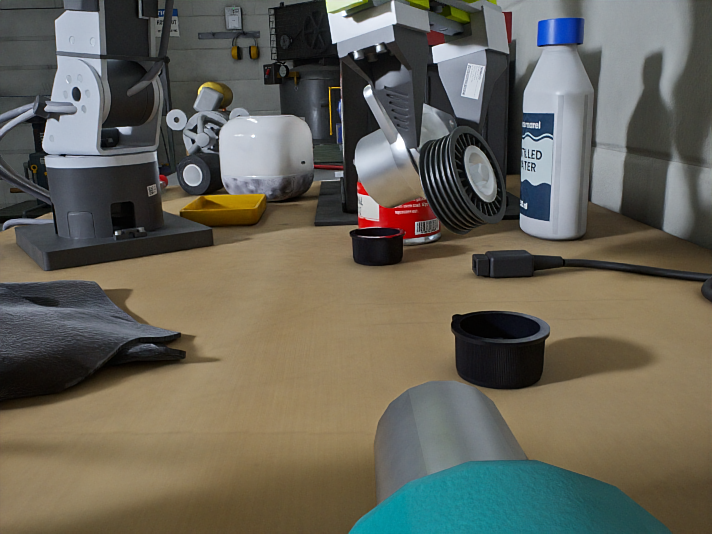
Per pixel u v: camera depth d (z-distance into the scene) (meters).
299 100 3.851
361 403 0.278
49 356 0.300
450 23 0.421
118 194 0.562
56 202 0.568
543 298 0.413
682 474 0.220
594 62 0.763
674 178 0.590
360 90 0.679
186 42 4.330
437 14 0.406
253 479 0.225
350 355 0.331
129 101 0.555
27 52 4.268
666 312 0.381
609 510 0.097
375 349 0.338
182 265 0.525
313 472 0.228
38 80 4.312
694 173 0.557
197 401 0.285
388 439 0.160
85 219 0.560
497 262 0.456
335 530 0.197
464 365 0.294
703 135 0.542
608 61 0.725
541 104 0.554
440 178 0.368
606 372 0.302
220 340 0.357
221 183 0.940
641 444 0.240
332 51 3.715
